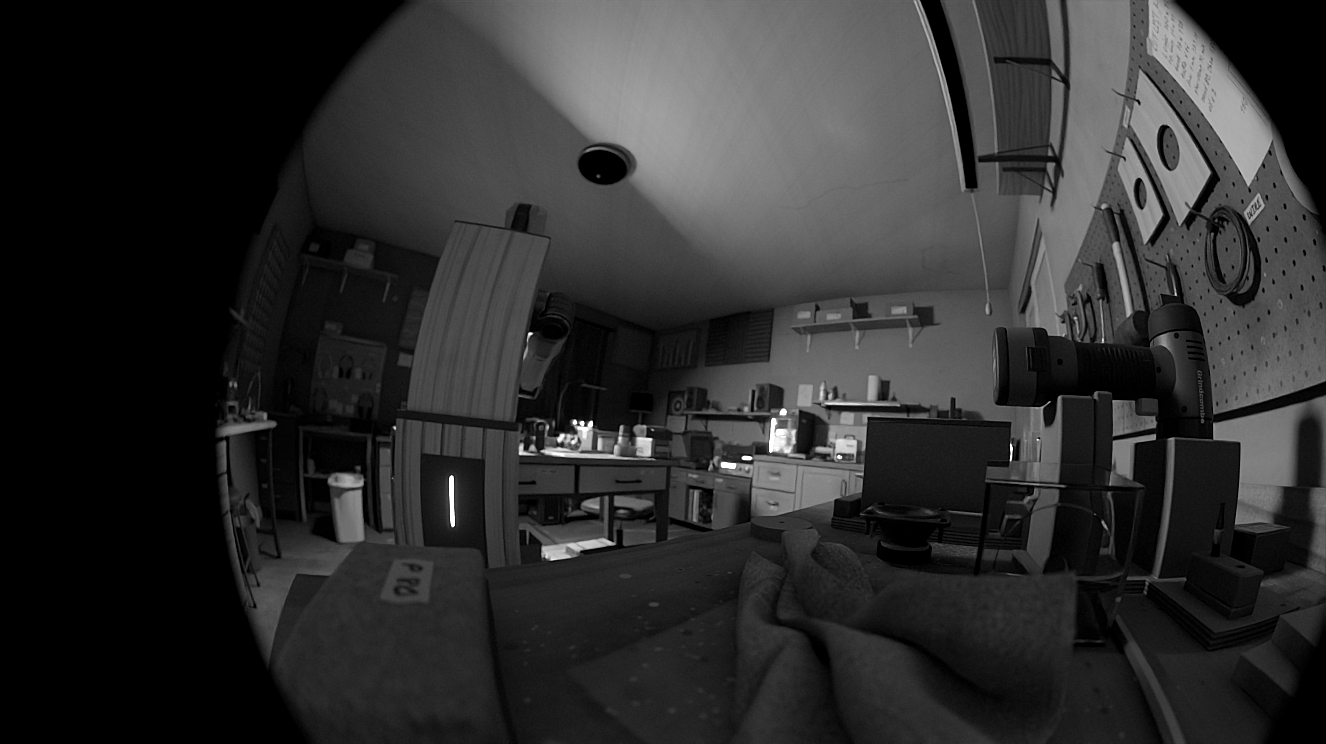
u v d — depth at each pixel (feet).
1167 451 0.458
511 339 1.659
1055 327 4.086
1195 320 0.412
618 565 0.635
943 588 0.303
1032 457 2.239
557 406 11.004
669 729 0.235
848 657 0.249
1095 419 0.570
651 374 15.016
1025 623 0.225
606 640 0.364
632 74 2.830
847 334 10.570
